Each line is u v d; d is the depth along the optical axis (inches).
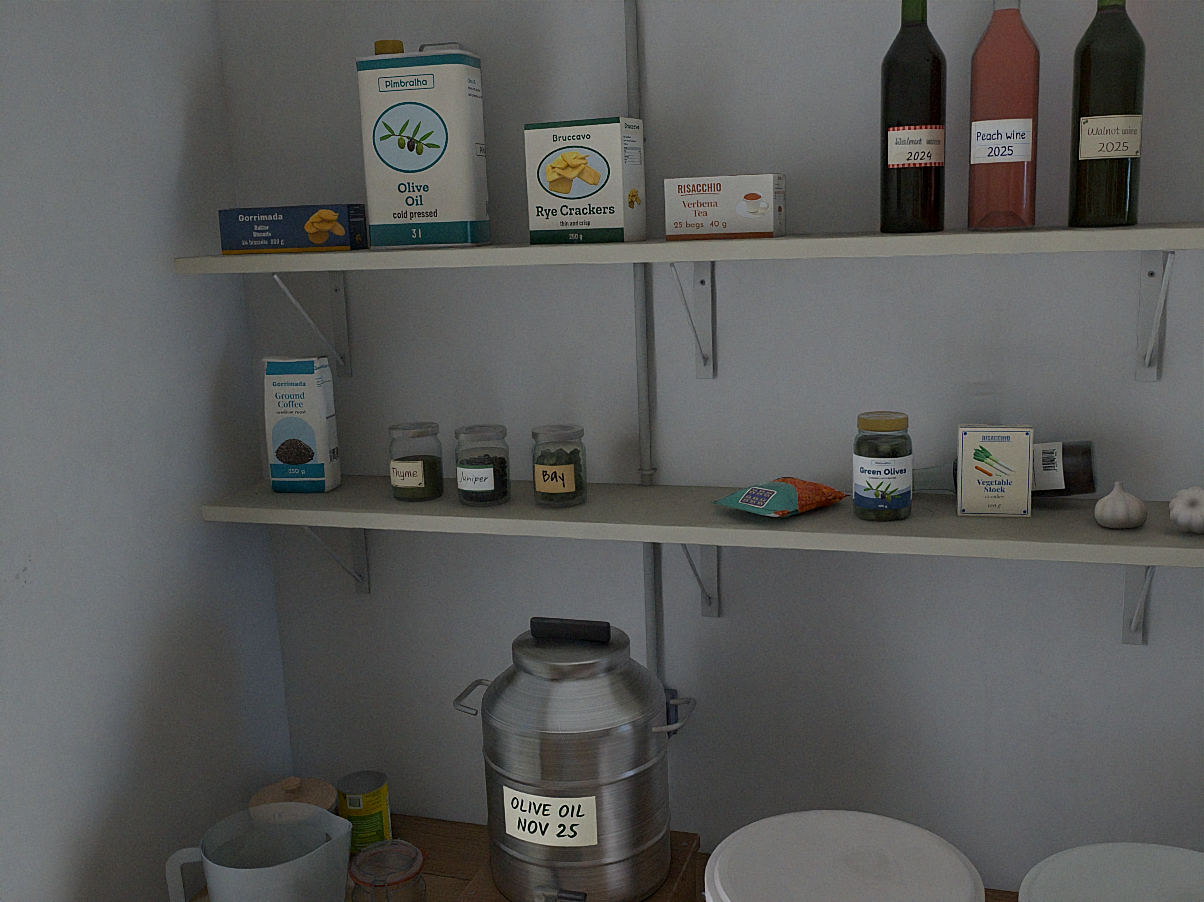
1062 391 58.61
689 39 60.50
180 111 65.21
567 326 65.64
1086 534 52.87
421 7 64.39
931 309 59.68
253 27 67.60
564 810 53.11
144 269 62.75
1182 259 55.80
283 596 75.01
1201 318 56.07
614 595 68.13
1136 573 59.00
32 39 54.95
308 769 77.22
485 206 61.67
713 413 64.17
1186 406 57.06
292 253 61.96
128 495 62.00
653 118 61.88
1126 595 59.36
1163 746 60.65
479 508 61.92
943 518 56.45
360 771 72.70
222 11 67.98
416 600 72.15
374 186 60.45
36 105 55.30
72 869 58.71
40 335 55.91
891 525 55.60
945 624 62.74
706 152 61.42
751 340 62.73
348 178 67.76
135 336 62.21
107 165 59.89
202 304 67.49
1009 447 55.55
